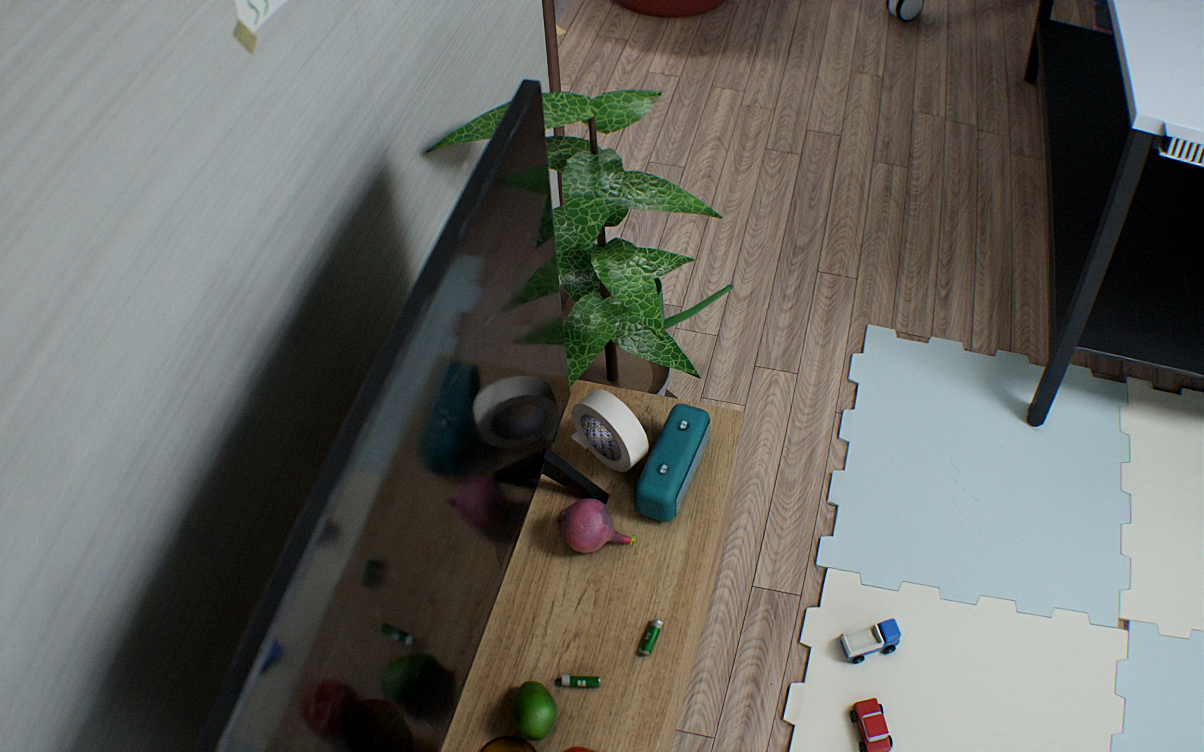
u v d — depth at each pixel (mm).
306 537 835
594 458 1624
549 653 1432
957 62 2905
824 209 2537
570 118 1453
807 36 2997
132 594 956
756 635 1878
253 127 1024
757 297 2372
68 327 805
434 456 1077
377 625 1000
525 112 1153
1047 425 2101
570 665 1419
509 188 1149
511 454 1356
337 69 1167
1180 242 2109
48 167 740
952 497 2013
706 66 2917
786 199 2564
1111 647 1782
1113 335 1957
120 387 891
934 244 2449
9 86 674
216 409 1062
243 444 1129
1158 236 2122
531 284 1302
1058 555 1913
